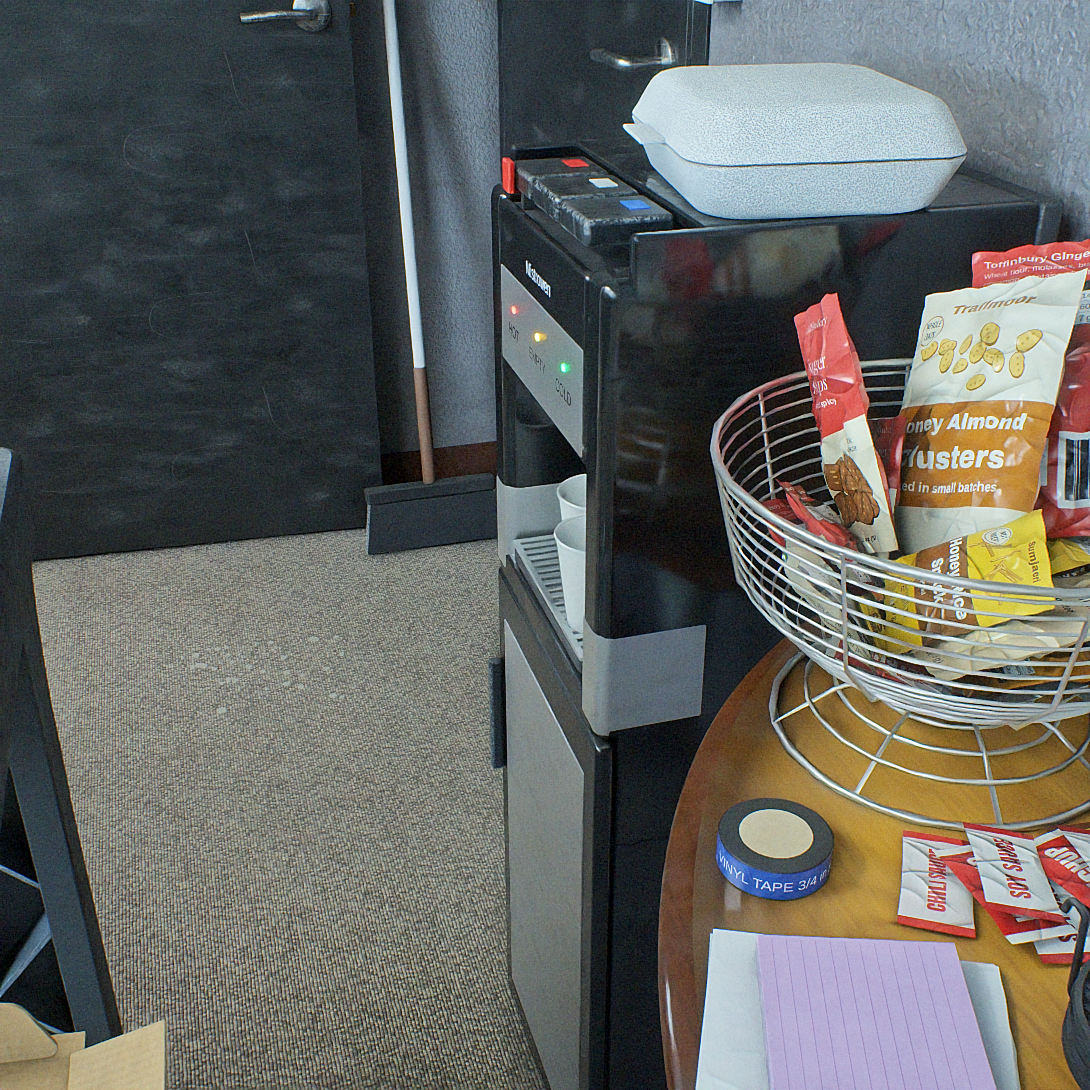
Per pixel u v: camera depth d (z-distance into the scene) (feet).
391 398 8.940
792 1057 1.862
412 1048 5.013
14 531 2.977
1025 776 2.522
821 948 2.046
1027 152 3.329
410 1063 4.951
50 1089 1.448
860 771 2.536
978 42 3.462
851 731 2.651
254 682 7.215
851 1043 1.883
